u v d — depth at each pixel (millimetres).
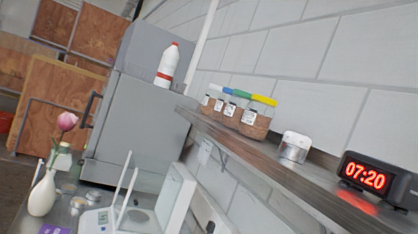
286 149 653
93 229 1040
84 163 1481
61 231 943
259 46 1327
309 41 1015
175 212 1073
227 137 764
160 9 4446
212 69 1775
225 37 1735
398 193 444
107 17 7424
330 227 492
